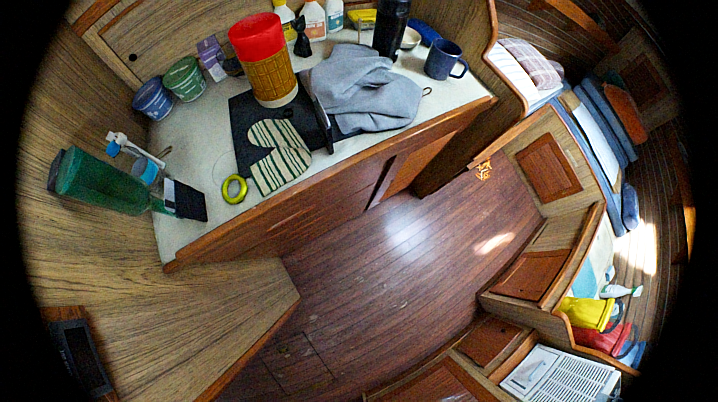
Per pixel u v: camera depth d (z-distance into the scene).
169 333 0.210
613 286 0.480
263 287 0.694
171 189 0.242
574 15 0.405
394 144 0.349
